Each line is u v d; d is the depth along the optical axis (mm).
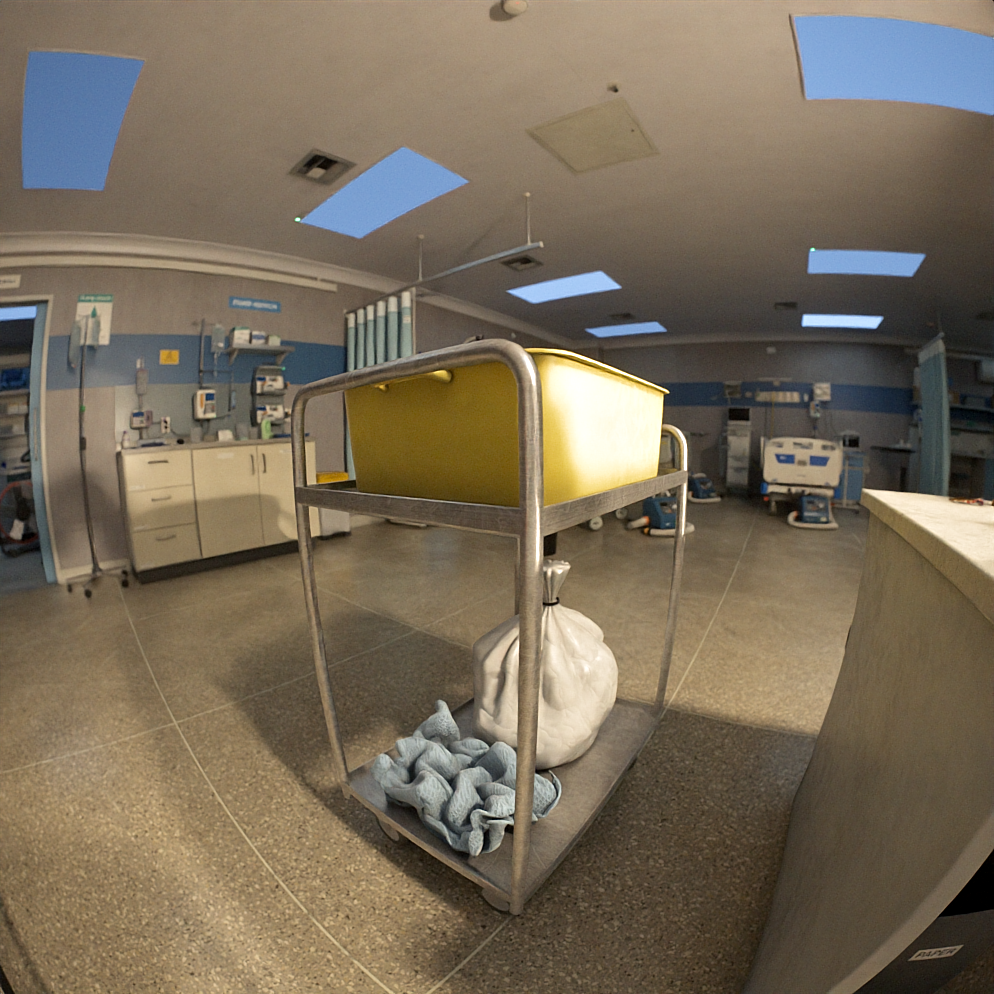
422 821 621
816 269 2962
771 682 1221
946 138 686
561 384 451
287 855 663
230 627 1830
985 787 92
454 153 2059
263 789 857
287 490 3147
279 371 3458
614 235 3153
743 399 6090
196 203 2092
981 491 3236
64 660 1246
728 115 1383
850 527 3424
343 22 934
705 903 501
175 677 1323
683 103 1390
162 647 1542
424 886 626
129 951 298
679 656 1517
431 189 2475
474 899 595
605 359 7568
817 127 1199
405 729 1175
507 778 622
